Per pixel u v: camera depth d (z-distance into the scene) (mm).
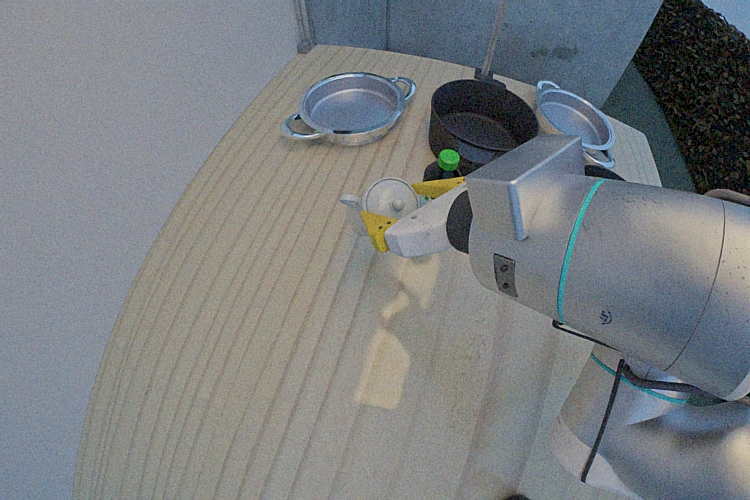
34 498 175
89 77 292
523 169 141
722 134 1378
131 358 460
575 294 127
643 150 702
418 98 755
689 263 77
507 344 478
